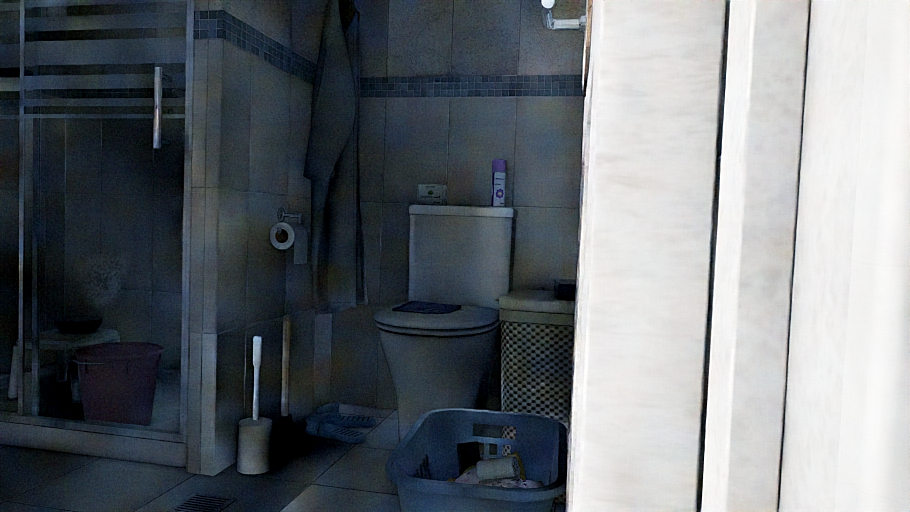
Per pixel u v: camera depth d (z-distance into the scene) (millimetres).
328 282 2343
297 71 2255
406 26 2535
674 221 223
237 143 1907
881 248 88
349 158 2368
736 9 163
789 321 147
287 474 1904
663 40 221
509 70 2457
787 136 145
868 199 92
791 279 146
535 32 2431
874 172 91
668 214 223
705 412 681
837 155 123
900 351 87
